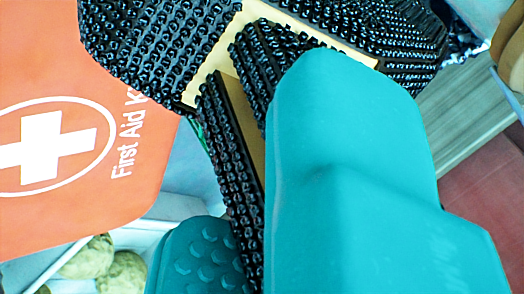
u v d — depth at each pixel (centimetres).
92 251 56.3
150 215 58.5
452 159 61.0
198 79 12.8
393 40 14.2
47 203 40.1
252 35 11.7
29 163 36.1
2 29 27.9
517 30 24.0
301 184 6.6
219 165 11.4
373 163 7.2
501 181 61.0
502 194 60.7
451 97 62.1
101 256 56.8
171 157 59.0
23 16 27.8
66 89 32.6
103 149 38.2
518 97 58.8
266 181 7.6
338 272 5.3
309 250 5.8
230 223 10.9
